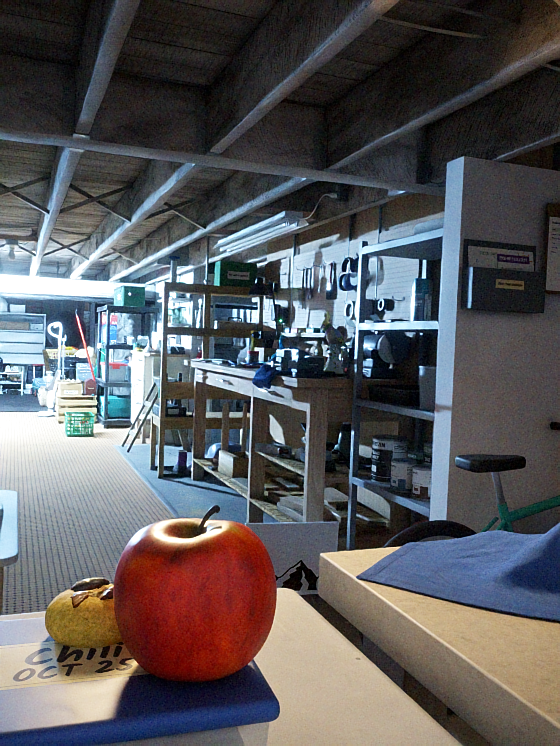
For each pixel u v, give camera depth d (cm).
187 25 197.8
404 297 343.4
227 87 223.4
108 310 777.5
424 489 271.7
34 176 396.7
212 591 26.0
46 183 413.9
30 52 221.4
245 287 537.4
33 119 226.6
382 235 365.2
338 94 248.2
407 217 347.3
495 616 47.4
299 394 328.9
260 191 329.0
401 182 277.6
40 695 26.2
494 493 248.6
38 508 416.4
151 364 721.4
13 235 580.3
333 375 353.1
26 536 358.4
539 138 219.0
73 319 1081.1
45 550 336.5
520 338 248.9
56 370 897.1
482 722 39.2
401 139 275.7
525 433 252.1
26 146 333.6
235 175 367.8
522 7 159.8
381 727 38.5
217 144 234.0
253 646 27.1
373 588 51.9
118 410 804.3
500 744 37.8
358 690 42.5
